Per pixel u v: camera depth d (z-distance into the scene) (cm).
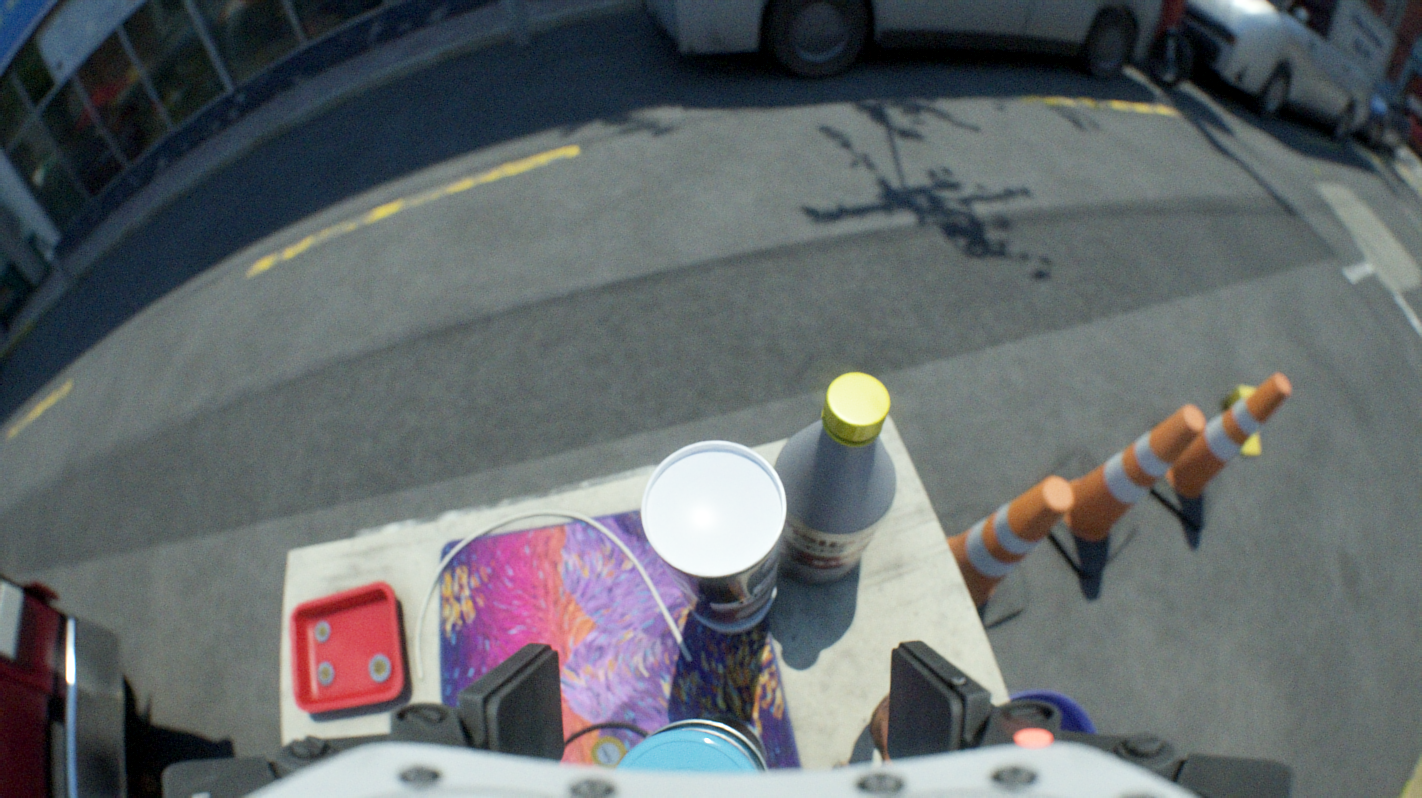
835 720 33.5
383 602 39.6
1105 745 5.7
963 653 35.2
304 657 35.6
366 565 42.1
